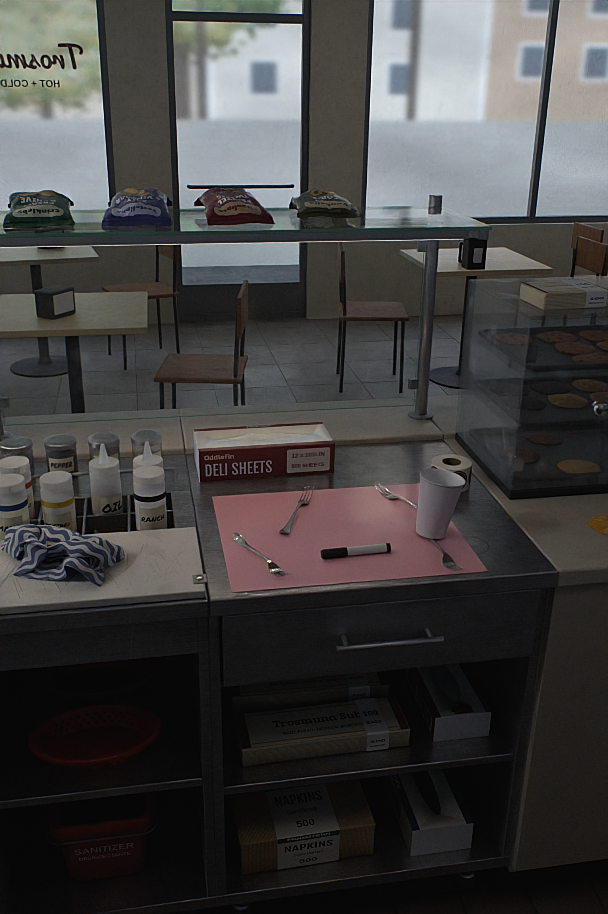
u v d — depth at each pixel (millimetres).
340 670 1683
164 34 6061
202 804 1840
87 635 1580
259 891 1891
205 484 2001
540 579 1668
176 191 6514
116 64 6081
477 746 1898
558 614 1721
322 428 2121
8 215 1781
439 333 6660
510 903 2059
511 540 1775
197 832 2034
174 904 1863
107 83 6161
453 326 6853
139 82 6148
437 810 2010
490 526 1830
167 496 1966
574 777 1897
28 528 1642
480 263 1909
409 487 1997
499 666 1933
